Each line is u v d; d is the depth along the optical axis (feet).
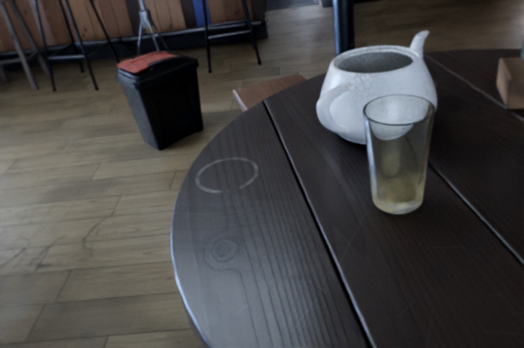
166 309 5.857
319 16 16.186
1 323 6.005
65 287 6.418
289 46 13.875
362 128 1.624
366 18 15.290
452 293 1.118
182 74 9.118
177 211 1.539
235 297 1.194
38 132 10.903
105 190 8.396
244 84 11.808
